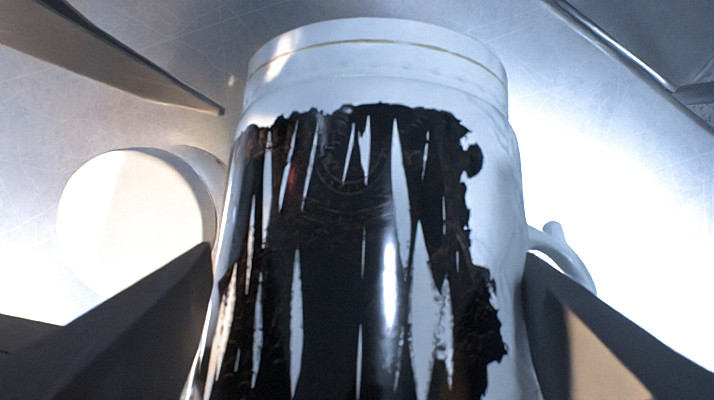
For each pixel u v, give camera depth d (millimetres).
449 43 133
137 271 218
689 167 240
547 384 110
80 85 268
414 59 129
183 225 214
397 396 104
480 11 243
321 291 111
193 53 260
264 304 115
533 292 117
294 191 120
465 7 244
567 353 102
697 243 242
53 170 274
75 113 270
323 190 118
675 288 245
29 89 271
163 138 266
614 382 87
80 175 217
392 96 124
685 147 239
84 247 220
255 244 121
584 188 246
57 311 281
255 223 123
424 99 125
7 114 274
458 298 113
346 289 110
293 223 118
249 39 256
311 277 112
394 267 112
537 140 246
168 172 213
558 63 242
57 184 274
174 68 262
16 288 282
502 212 127
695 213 241
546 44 242
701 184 240
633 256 246
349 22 131
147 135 266
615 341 91
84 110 269
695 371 83
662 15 819
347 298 110
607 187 244
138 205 216
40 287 281
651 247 245
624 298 248
